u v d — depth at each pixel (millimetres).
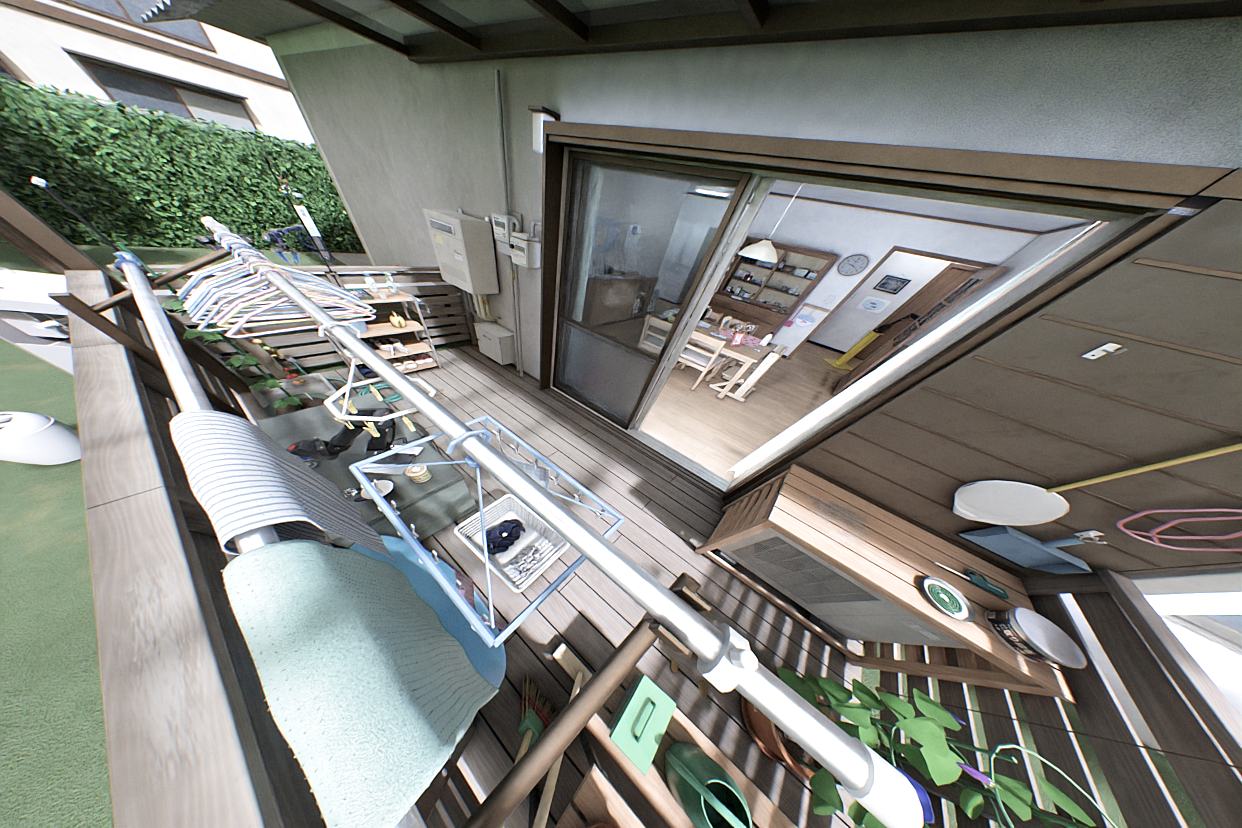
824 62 794
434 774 239
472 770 908
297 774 483
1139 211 641
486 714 1008
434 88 1649
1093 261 671
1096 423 784
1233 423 661
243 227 4282
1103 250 665
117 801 330
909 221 3200
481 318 2884
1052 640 830
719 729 1082
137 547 522
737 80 912
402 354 2395
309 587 320
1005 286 1000
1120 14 544
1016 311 779
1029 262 2439
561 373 2584
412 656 359
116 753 354
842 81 793
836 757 197
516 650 1163
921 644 1098
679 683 1170
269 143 4002
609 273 1657
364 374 2346
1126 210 649
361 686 267
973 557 1134
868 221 3388
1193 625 1008
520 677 1100
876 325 5169
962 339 898
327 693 253
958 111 714
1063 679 821
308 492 501
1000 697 917
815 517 1157
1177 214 587
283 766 474
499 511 1644
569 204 1561
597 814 621
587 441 2263
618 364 2047
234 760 364
